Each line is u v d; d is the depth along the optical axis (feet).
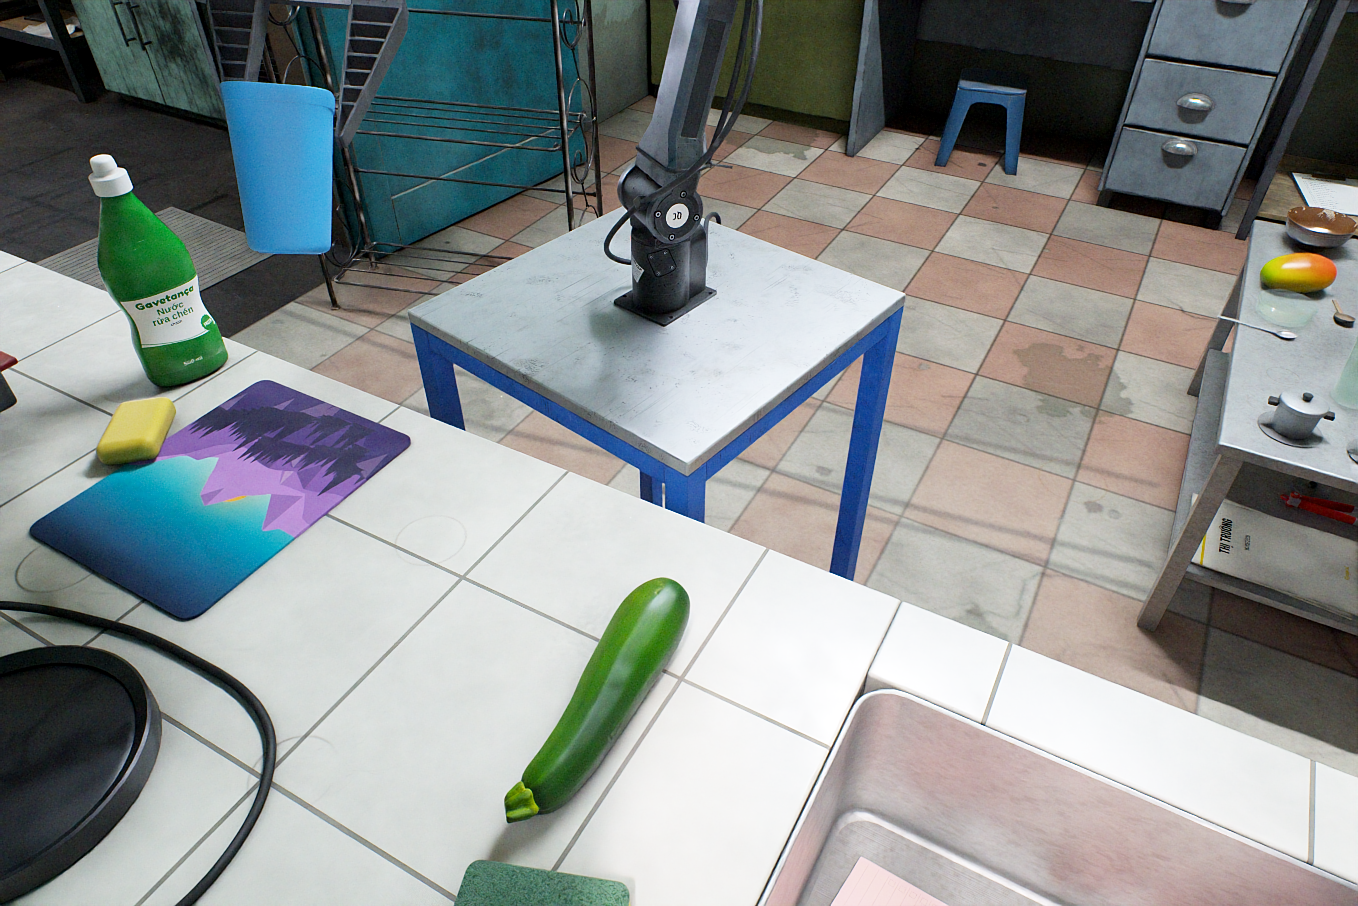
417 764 1.974
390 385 7.498
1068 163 11.131
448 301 3.413
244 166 1.832
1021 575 5.937
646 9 12.184
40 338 3.244
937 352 7.932
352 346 7.937
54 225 9.657
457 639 2.233
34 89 12.861
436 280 8.206
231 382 3.049
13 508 2.577
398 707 2.084
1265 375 5.126
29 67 13.589
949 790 2.241
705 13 2.765
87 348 3.198
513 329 3.267
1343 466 4.527
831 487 6.578
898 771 2.299
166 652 2.198
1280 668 5.387
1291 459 4.565
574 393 2.974
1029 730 2.050
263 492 2.619
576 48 10.125
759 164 11.045
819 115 11.707
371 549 2.464
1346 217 6.245
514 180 10.148
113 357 3.157
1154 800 1.926
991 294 8.702
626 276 3.568
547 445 6.920
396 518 2.557
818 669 2.173
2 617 2.277
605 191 10.421
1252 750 2.016
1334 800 1.927
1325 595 5.185
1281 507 5.781
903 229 9.739
